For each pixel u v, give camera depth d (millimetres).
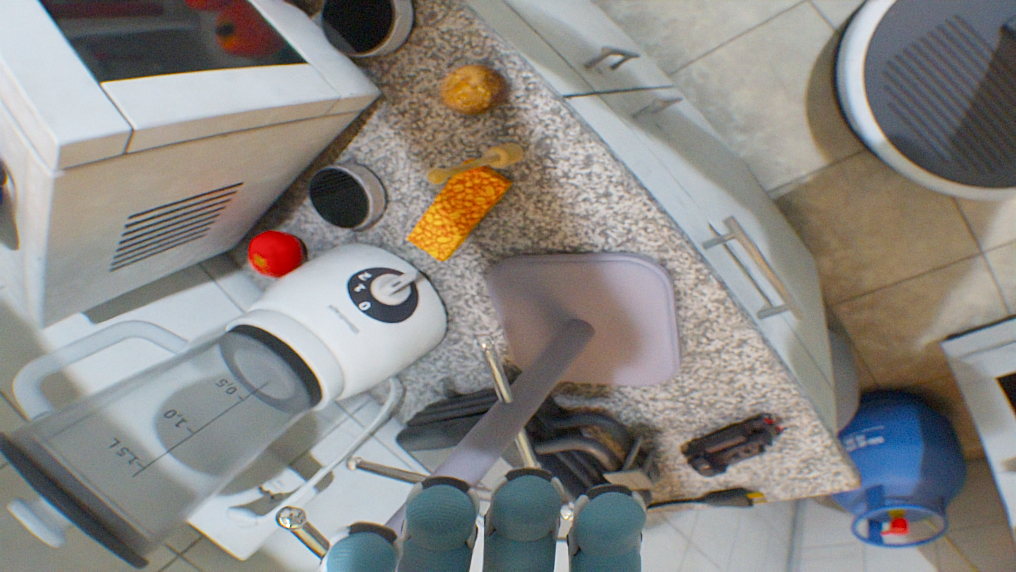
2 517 325
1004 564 855
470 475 269
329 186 449
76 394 433
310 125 368
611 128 480
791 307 473
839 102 831
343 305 419
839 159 989
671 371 423
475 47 350
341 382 416
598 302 412
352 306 422
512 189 409
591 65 543
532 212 414
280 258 512
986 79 599
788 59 916
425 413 568
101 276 381
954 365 928
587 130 362
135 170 262
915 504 863
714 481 507
